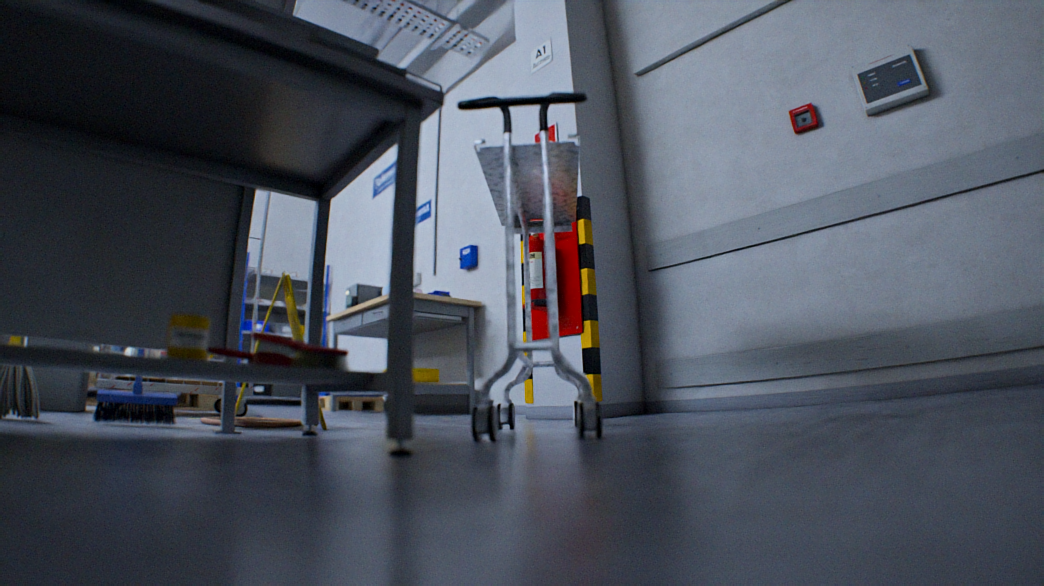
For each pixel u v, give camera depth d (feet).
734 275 7.899
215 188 4.865
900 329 5.806
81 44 2.670
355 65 3.453
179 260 4.482
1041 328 4.419
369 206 19.807
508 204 4.682
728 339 7.814
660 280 9.012
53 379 5.642
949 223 5.454
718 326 7.989
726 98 8.387
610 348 8.468
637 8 10.301
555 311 4.406
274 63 3.150
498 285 12.598
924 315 5.585
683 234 8.769
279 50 3.114
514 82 13.430
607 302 8.666
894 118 6.124
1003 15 4.937
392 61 20.055
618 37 10.638
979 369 4.955
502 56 14.114
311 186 5.313
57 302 3.603
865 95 6.288
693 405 8.090
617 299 8.886
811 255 6.939
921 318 5.610
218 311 4.674
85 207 3.900
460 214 14.434
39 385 5.490
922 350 5.496
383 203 18.765
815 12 7.161
